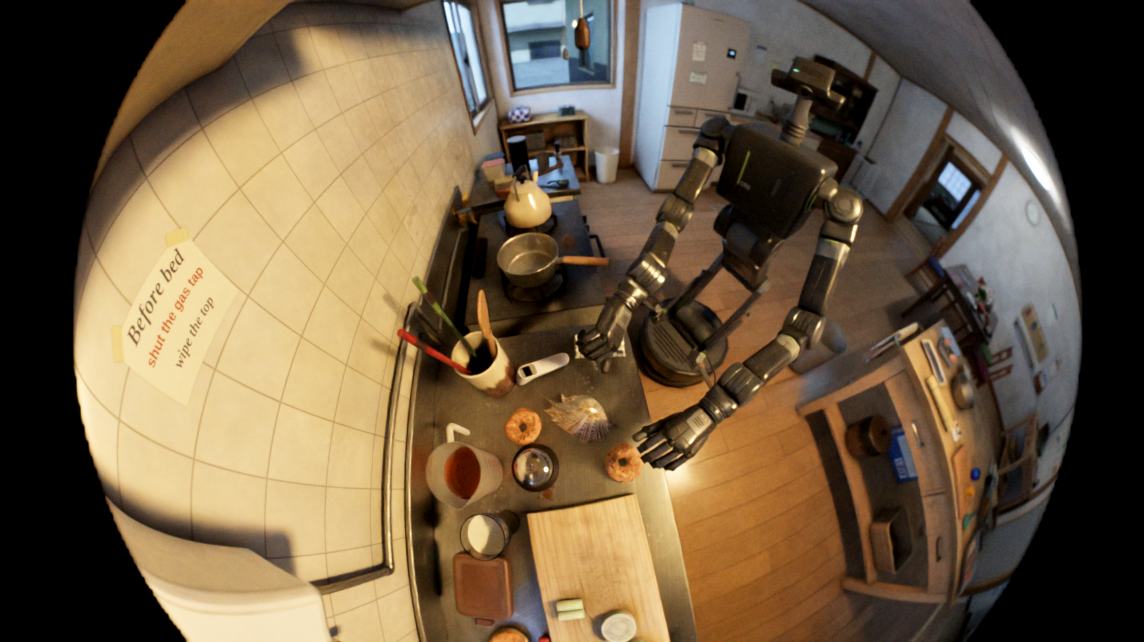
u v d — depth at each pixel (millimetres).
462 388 636
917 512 535
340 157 334
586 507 455
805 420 1235
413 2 368
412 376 556
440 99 793
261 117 142
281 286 230
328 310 324
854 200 376
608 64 1913
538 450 509
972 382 390
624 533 421
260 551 93
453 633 297
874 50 1021
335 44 222
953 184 2322
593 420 548
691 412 422
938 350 528
